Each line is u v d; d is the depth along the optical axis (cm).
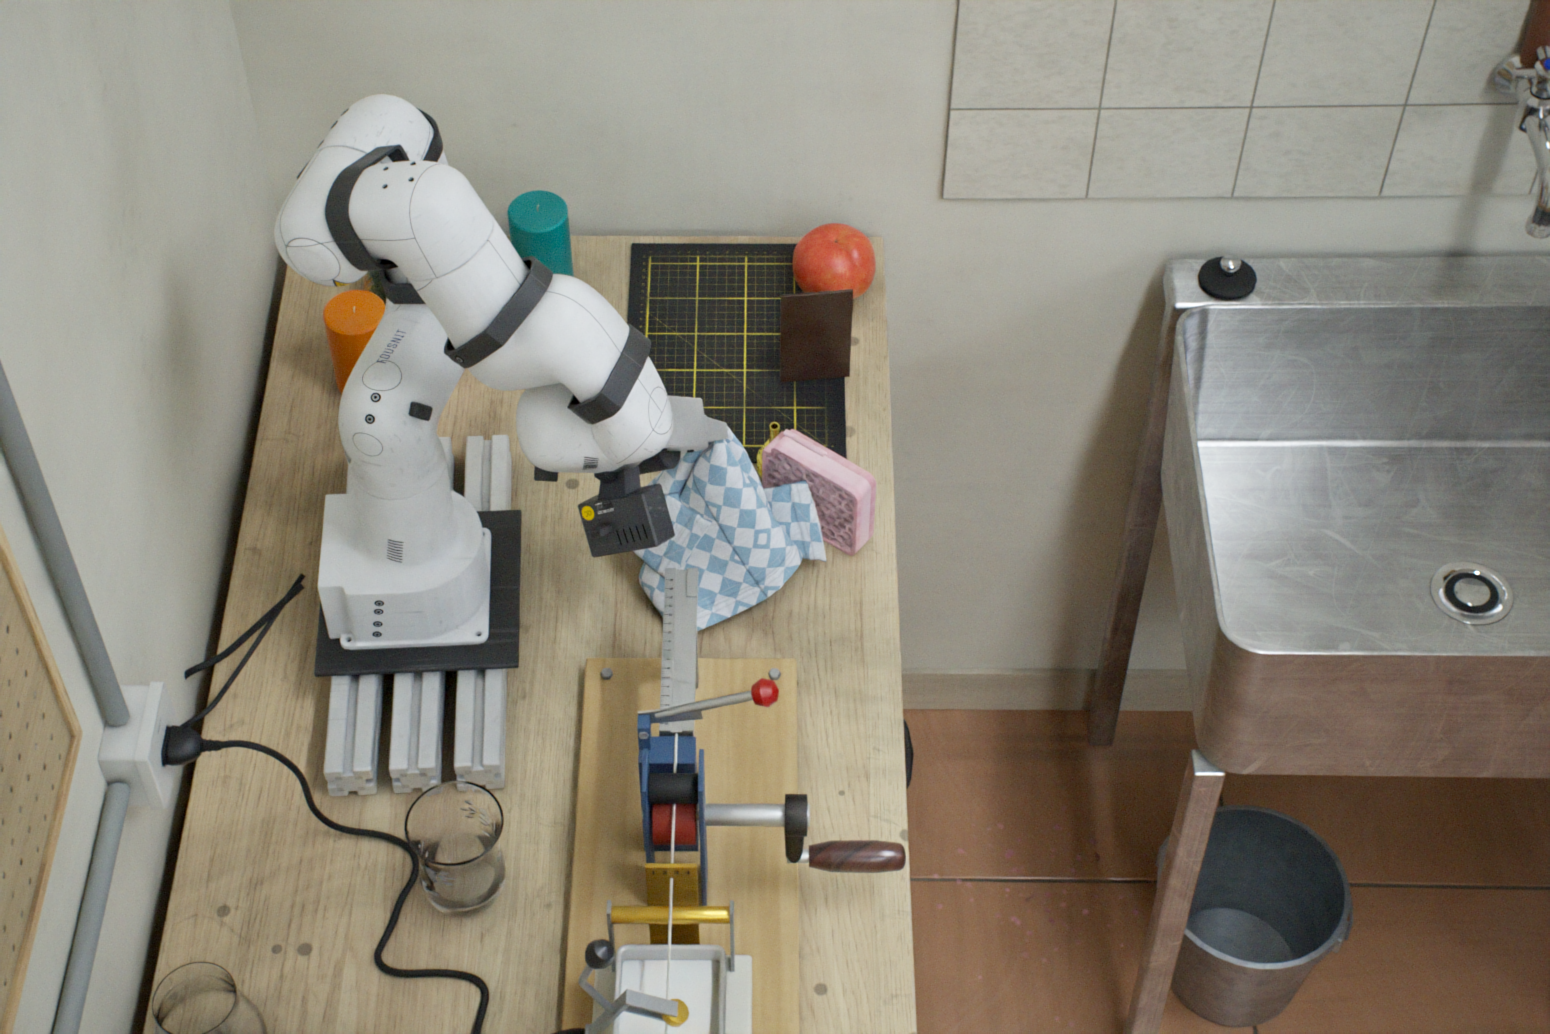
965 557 298.6
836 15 233.3
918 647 313.3
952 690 319.1
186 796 215.8
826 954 198.2
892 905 201.1
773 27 234.5
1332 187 249.6
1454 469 262.5
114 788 188.9
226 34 231.6
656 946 185.2
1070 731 320.5
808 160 247.7
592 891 200.0
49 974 176.3
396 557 206.7
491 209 253.4
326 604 209.2
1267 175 248.3
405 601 207.7
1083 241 256.4
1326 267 253.9
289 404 236.9
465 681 210.8
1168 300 253.1
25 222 169.7
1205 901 301.7
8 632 159.6
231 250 232.9
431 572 208.0
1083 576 301.4
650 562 217.8
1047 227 254.8
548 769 209.7
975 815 312.2
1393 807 313.1
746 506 212.9
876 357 240.7
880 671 216.2
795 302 229.7
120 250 193.8
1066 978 297.4
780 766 207.7
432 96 241.6
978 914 303.1
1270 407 261.2
